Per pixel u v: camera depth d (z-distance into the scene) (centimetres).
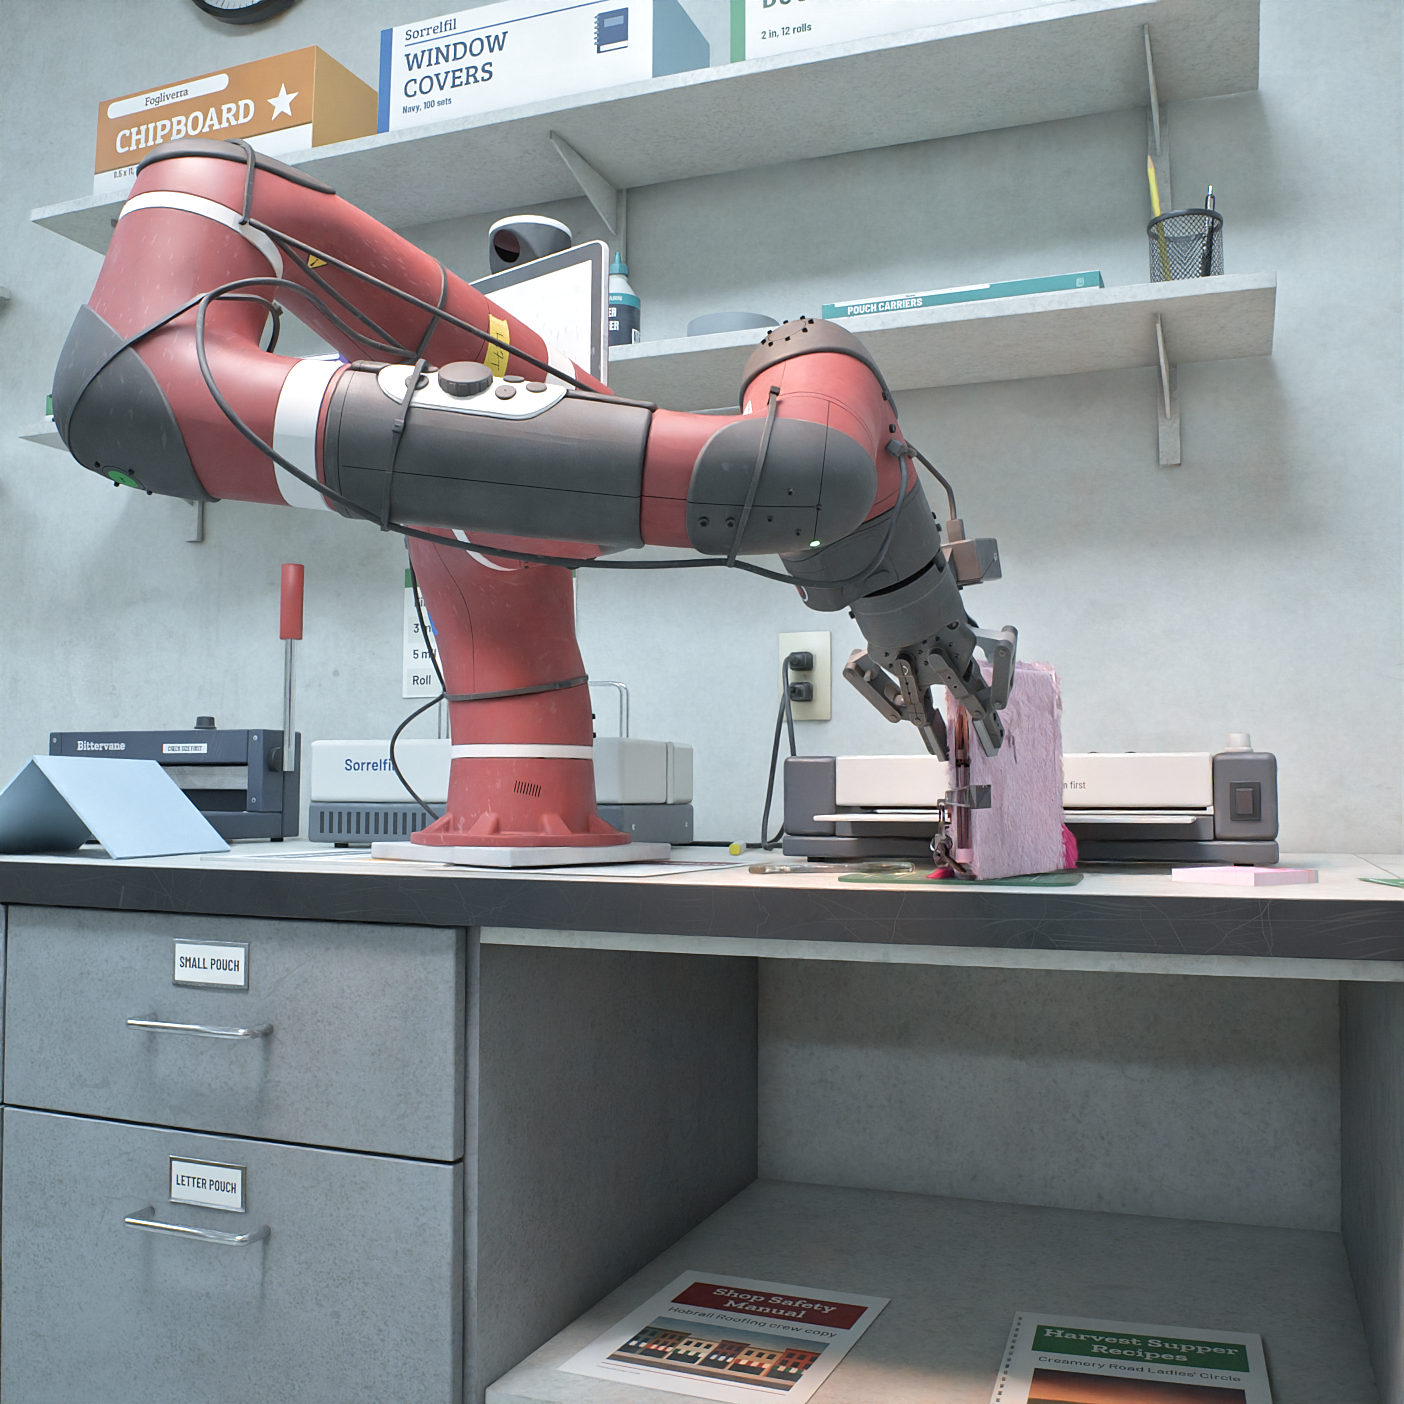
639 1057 144.6
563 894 108.9
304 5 220.6
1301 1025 156.6
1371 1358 116.7
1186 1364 115.6
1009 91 166.4
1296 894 92.8
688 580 189.0
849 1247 150.3
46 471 233.2
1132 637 167.5
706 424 78.3
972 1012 170.2
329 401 79.0
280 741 186.8
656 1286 138.0
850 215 184.3
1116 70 160.9
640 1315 129.8
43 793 143.2
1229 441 165.0
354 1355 114.2
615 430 77.6
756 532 79.4
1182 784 125.1
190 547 220.5
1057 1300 133.7
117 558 226.0
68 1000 127.9
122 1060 125.1
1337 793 157.9
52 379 234.3
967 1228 156.8
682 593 189.2
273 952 119.9
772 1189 172.8
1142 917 93.3
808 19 162.7
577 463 77.6
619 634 192.1
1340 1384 112.7
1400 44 160.8
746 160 185.8
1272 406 163.5
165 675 220.5
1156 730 165.7
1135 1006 163.3
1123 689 167.4
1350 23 163.0
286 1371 116.5
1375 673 157.4
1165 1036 161.9
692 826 173.6
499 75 178.0
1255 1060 158.1
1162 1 146.2
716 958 166.4
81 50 238.0
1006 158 177.2
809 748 181.2
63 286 235.0
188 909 122.1
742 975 174.8
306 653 210.9
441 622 131.2
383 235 94.0
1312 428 161.7
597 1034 135.4
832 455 78.4
